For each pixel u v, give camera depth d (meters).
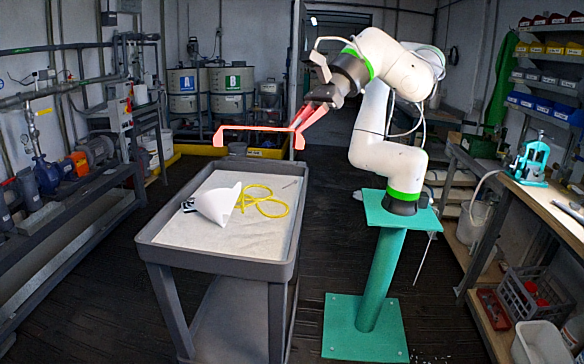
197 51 3.766
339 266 1.915
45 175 1.568
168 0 3.426
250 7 3.621
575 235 0.678
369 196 1.177
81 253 1.724
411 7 3.303
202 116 4.040
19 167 1.710
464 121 1.706
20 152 1.704
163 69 3.687
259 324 1.259
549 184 1.076
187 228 0.881
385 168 1.010
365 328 1.380
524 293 1.154
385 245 1.141
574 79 1.086
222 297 1.401
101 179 2.016
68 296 1.472
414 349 1.294
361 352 1.288
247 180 1.226
